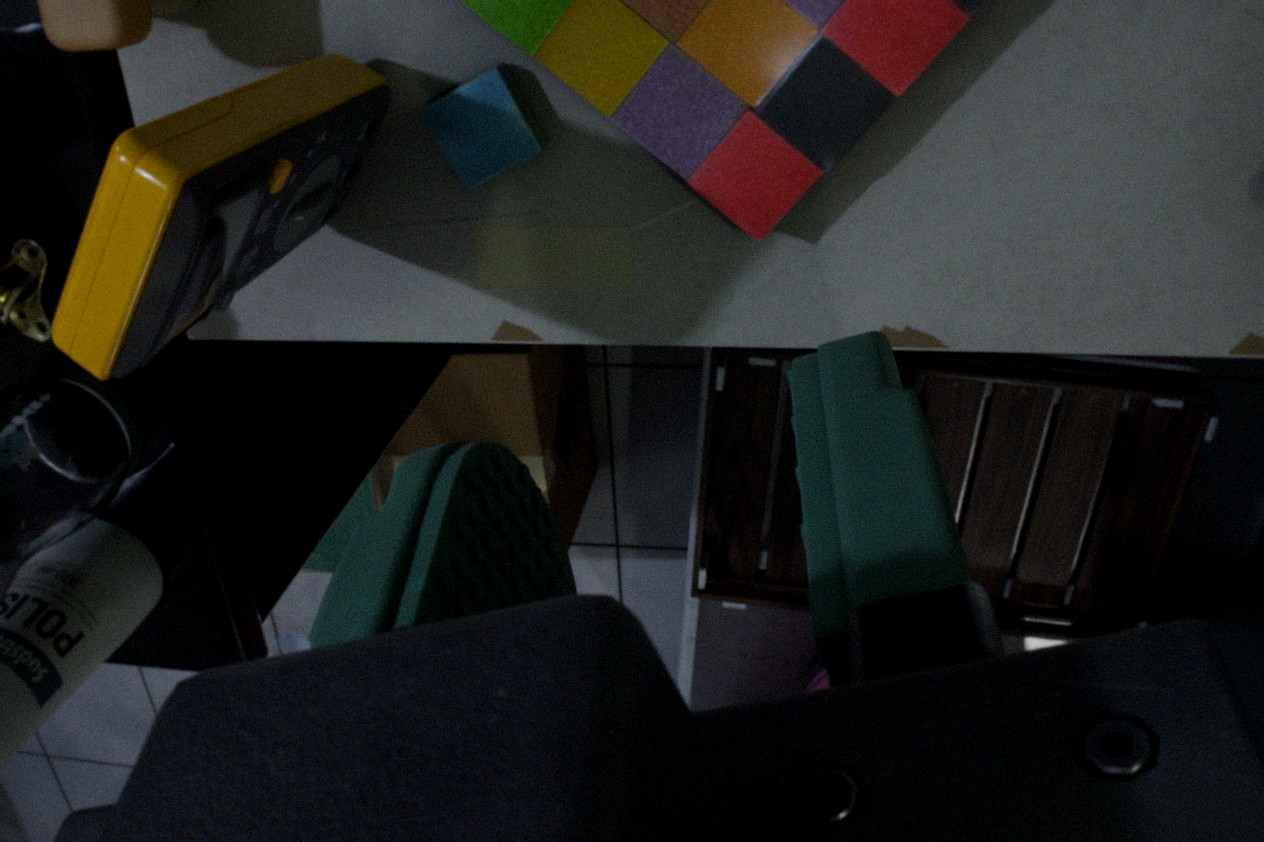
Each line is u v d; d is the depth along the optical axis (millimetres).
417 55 366
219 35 374
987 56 337
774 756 71
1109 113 338
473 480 127
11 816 2242
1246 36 320
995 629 80
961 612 81
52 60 402
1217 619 1360
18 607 448
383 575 113
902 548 90
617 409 1508
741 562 1272
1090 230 357
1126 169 346
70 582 468
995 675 69
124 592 488
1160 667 65
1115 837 58
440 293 409
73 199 430
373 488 1268
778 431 1197
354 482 699
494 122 362
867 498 96
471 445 132
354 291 415
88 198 428
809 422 108
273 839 52
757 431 1184
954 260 370
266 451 583
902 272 376
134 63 384
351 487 695
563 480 1347
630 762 51
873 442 101
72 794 2160
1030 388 1107
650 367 1469
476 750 52
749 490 1222
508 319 410
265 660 64
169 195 249
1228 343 368
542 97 367
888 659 80
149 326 274
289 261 413
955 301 377
